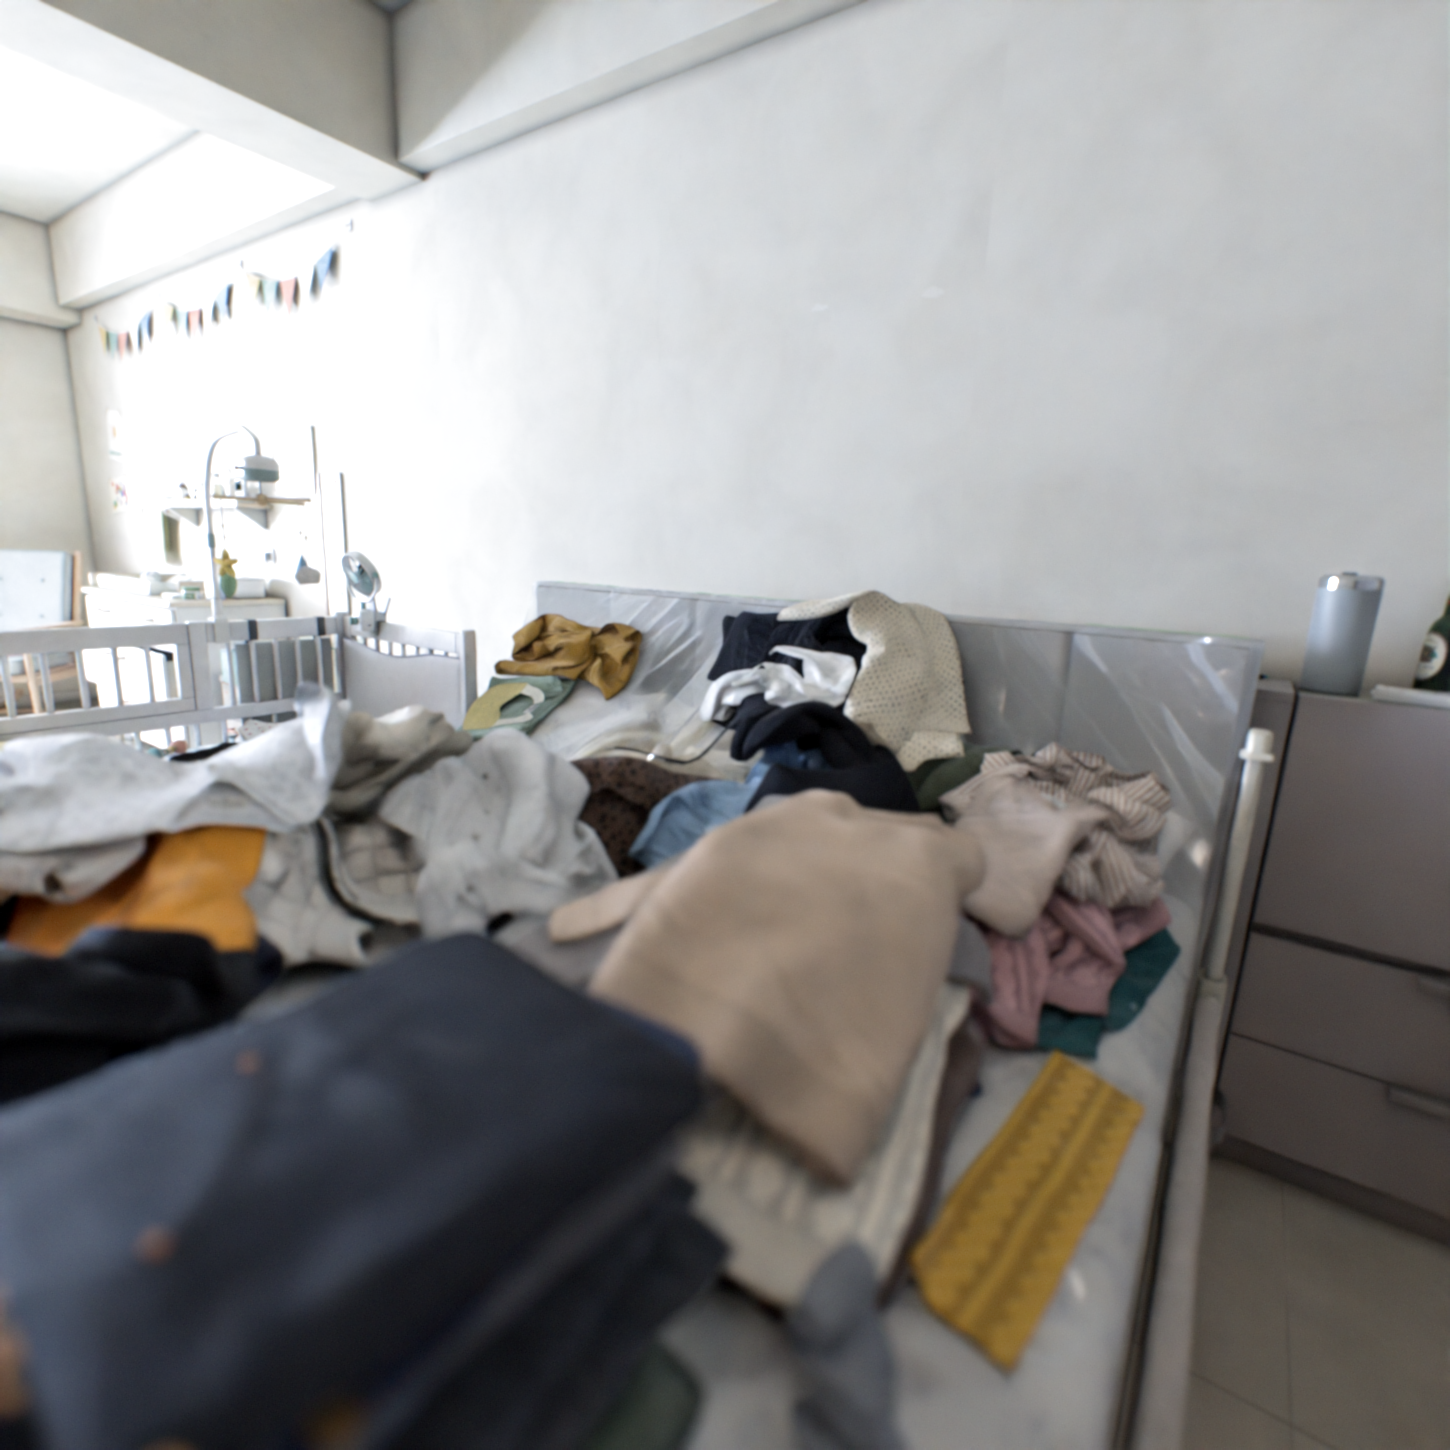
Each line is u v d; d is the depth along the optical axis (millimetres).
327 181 2827
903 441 1937
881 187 1873
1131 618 1706
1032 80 1656
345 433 3321
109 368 4633
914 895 771
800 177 1986
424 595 3172
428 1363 291
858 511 2034
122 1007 591
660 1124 383
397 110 2662
